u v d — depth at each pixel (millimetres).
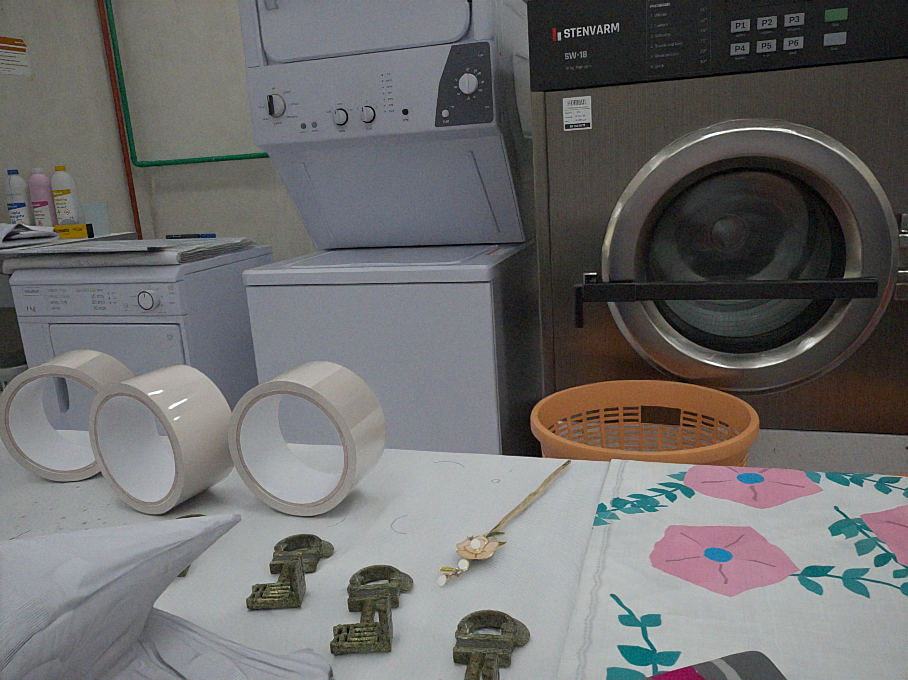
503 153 1919
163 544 235
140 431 540
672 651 328
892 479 478
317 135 1955
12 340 2918
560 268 1712
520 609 371
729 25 1483
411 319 1856
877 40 1415
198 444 481
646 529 436
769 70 1490
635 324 1602
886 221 1415
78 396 2209
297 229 3441
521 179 2077
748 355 1574
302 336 1962
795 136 1424
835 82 1459
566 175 1657
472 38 1805
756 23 1468
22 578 196
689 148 1483
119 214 3459
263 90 1969
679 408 1582
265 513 495
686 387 1565
